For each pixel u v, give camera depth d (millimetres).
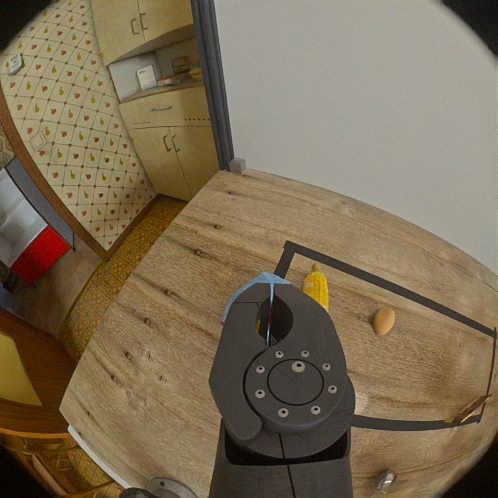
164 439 214
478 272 313
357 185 461
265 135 477
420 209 391
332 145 411
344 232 436
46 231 1081
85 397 240
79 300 1122
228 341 90
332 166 458
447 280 328
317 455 65
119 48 484
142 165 1330
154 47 668
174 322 348
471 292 289
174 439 216
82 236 1032
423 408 182
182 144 979
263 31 234
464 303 281
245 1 168
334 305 344
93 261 1319
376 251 400
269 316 159
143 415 239
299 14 172
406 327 294
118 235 1355
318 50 234
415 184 354
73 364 820
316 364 75
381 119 293
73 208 911
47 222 1052
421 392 206
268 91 366
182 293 381
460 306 281
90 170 934
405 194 392
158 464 176
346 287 361
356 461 158
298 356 80
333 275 379
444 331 263
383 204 457
